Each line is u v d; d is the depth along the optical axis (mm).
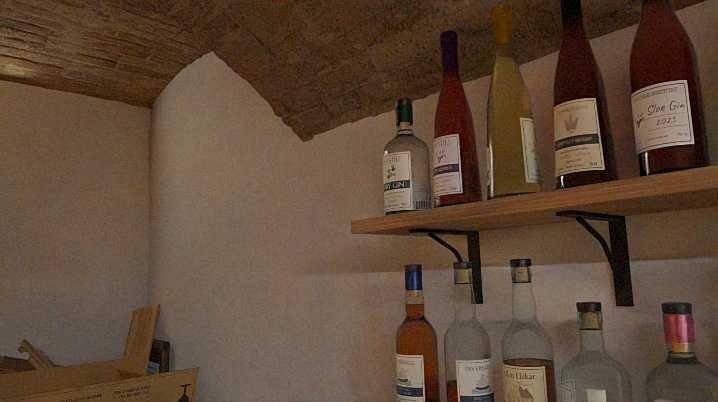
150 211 2262
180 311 1978
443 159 887
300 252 1439
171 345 2021
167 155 2165
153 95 2266
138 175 2273
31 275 1968
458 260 980
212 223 1834
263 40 1223
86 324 2069
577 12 761
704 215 738
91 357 2066
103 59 1976
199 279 1883
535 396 765
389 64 1118
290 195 1493
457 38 995
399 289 1163
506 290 963
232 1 1159
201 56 1985
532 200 701
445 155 886
